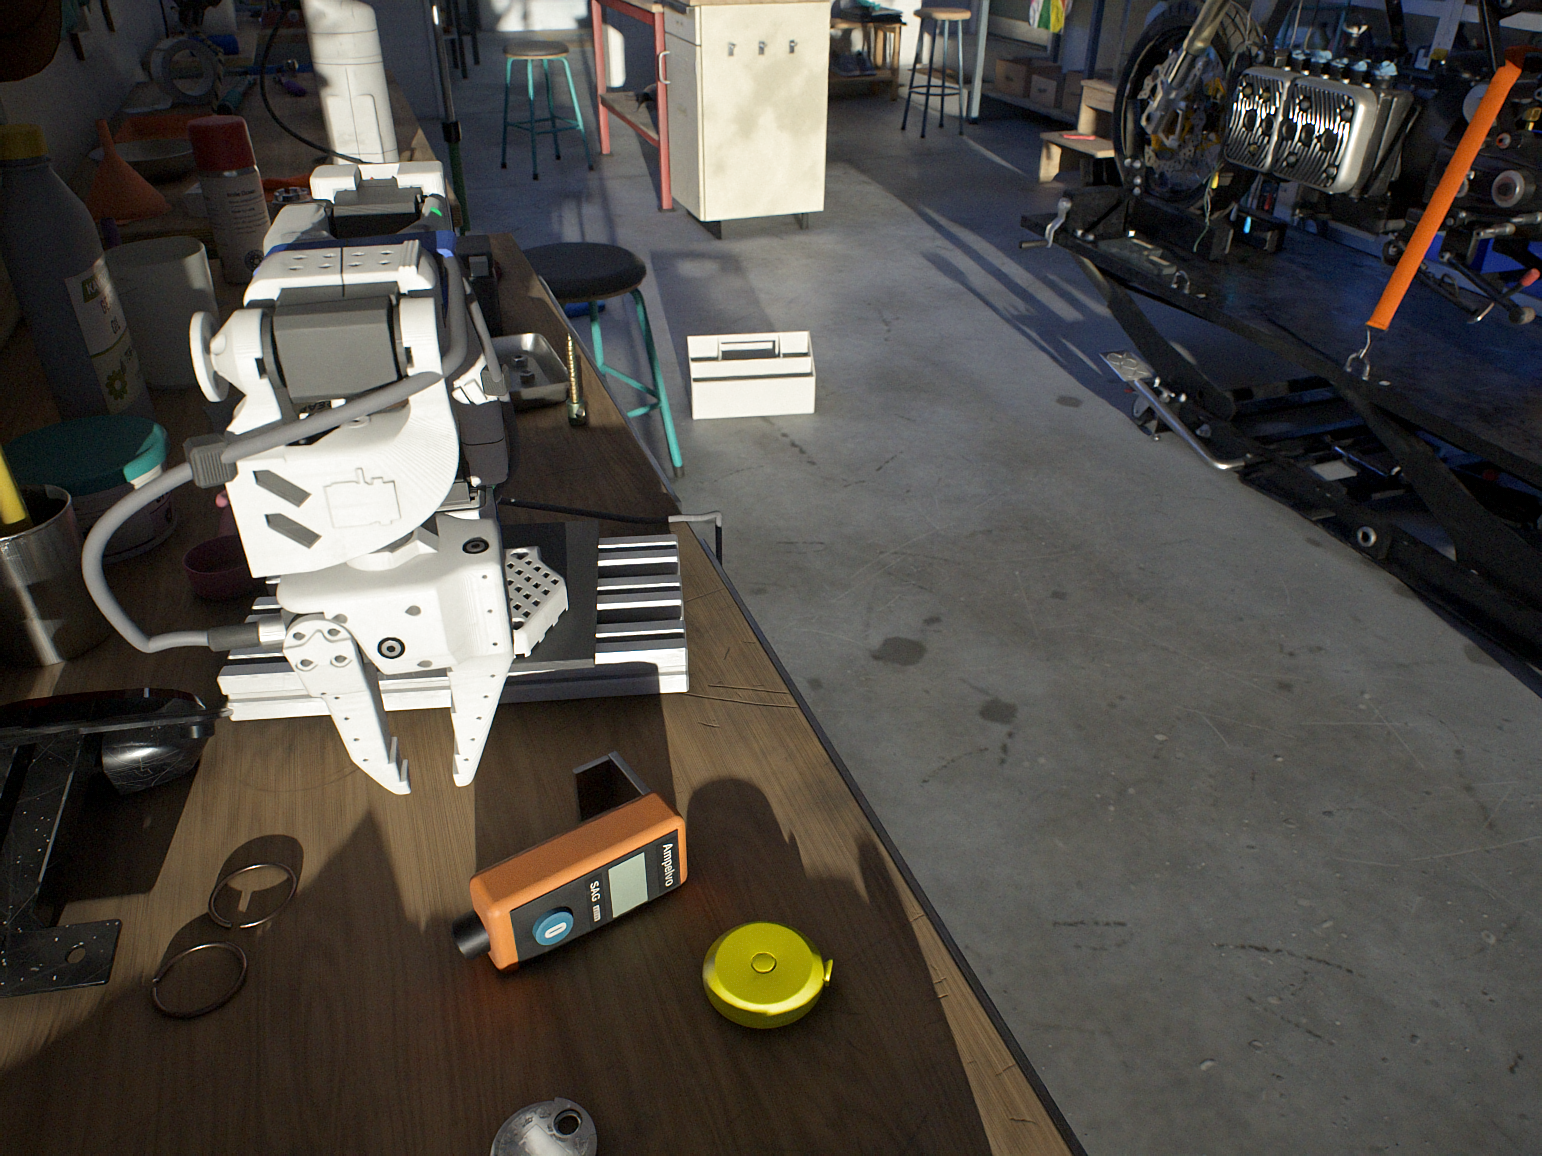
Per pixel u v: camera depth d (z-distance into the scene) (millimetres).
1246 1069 1354
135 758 520
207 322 294
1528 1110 1309
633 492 804
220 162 1124
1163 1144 1273
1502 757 1839
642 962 459
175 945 464
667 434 2602
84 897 484
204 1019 434
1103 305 3739
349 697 354
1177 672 2029
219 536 708
